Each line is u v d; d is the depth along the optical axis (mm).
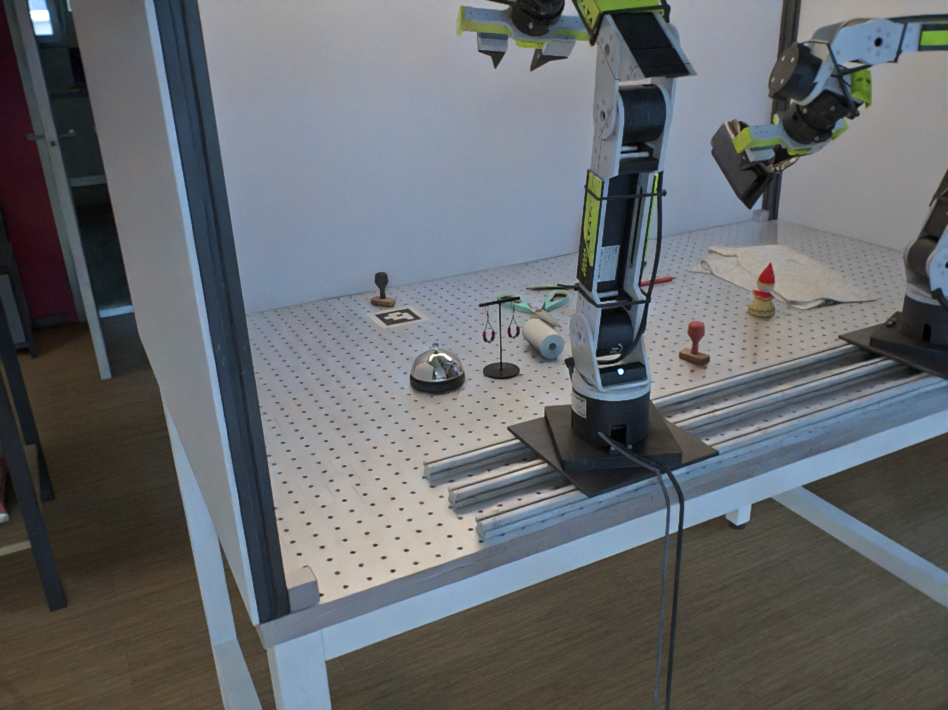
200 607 2180
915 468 2681
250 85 1447
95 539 2483
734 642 1991
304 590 790
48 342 4020
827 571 2222
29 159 3933
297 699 842
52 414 3283
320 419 1164
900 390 1141
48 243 4090
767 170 1233
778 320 1451
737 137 1167
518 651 1990
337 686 1908
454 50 1593
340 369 1323
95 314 3459
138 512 2610
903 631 2004
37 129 3895
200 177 627
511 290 1656
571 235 1861
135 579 2299
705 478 997
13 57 3769
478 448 1032
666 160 1911
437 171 1662
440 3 1550
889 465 2703
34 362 3791
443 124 1634
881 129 1784
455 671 1938
